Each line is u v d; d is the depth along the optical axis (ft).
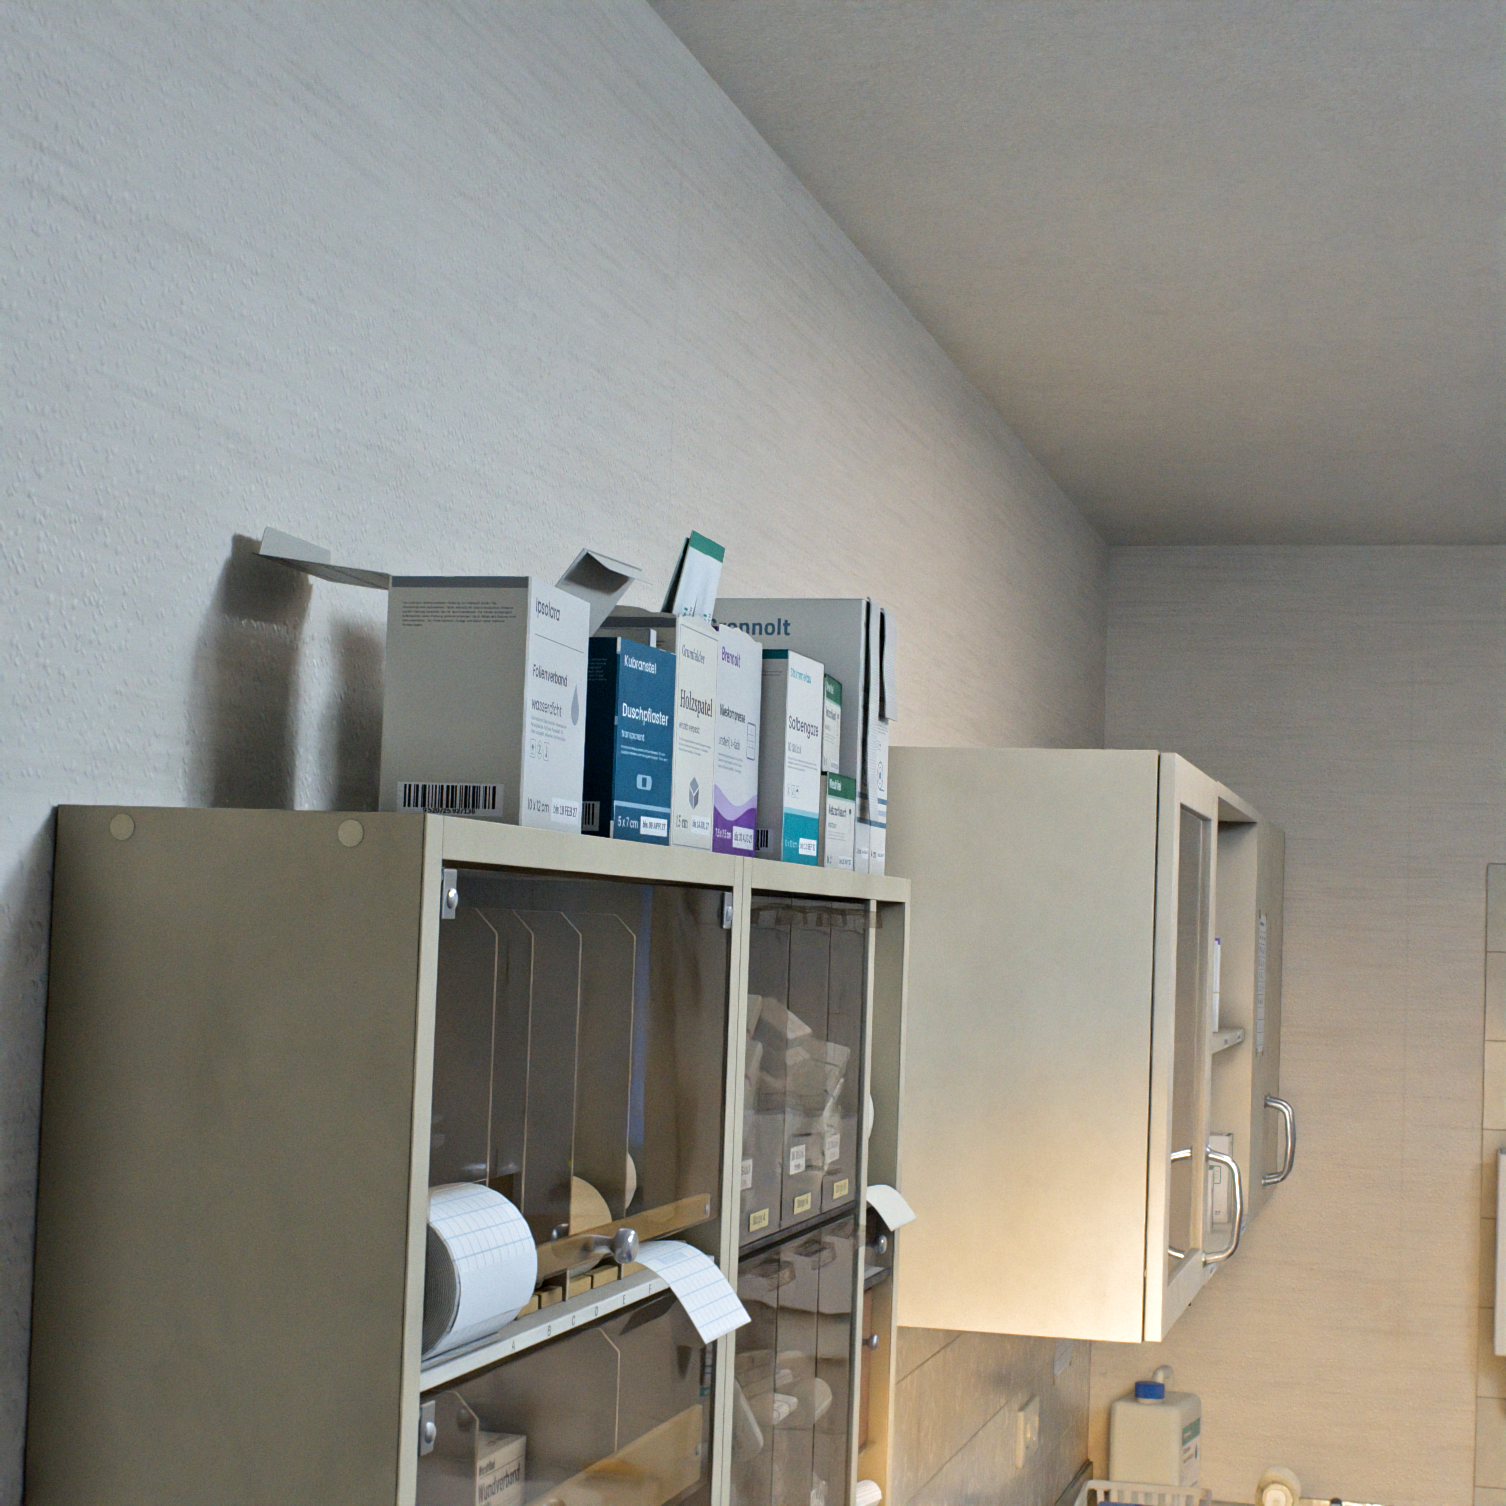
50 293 3.767
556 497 5.901
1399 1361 14.427
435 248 5.180
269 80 4.445
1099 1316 8.896
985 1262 9.012
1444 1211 14.423
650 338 6.562
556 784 4.367
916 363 9.756
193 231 4.190
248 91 4.369
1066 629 13.593
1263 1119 13.514
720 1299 4.995
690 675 5.113
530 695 4.217
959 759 9.165
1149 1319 8.858
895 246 8.730
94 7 3.869
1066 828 9.049
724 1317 4.953
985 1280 9.007
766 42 6.755
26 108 3.691
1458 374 10.336
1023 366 10.498
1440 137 7.326
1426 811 14.608
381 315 4.928
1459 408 10.982
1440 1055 14.491
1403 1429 14.394
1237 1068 12.665
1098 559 14.753
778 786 5.752
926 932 9.151
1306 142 7.424
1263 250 8.602
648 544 6.576
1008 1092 9.034
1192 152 7.562
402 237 5.018
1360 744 14.730
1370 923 14.644
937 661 10.244
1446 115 7.130
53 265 3.773
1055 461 12.565
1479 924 14.487
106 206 3.918
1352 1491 14.441
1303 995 14.711
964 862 9.134
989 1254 9.010
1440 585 14.677
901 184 8.001
